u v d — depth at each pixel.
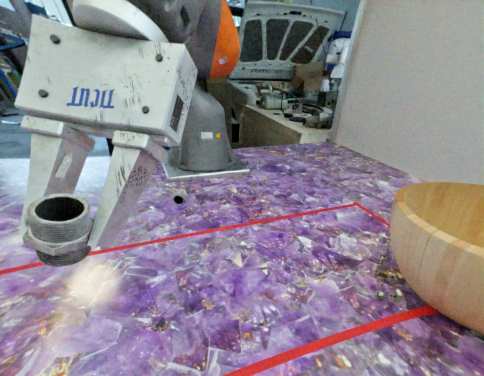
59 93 0.235
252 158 1.097
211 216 0.683
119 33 0.236
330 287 0.491
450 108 0.883
